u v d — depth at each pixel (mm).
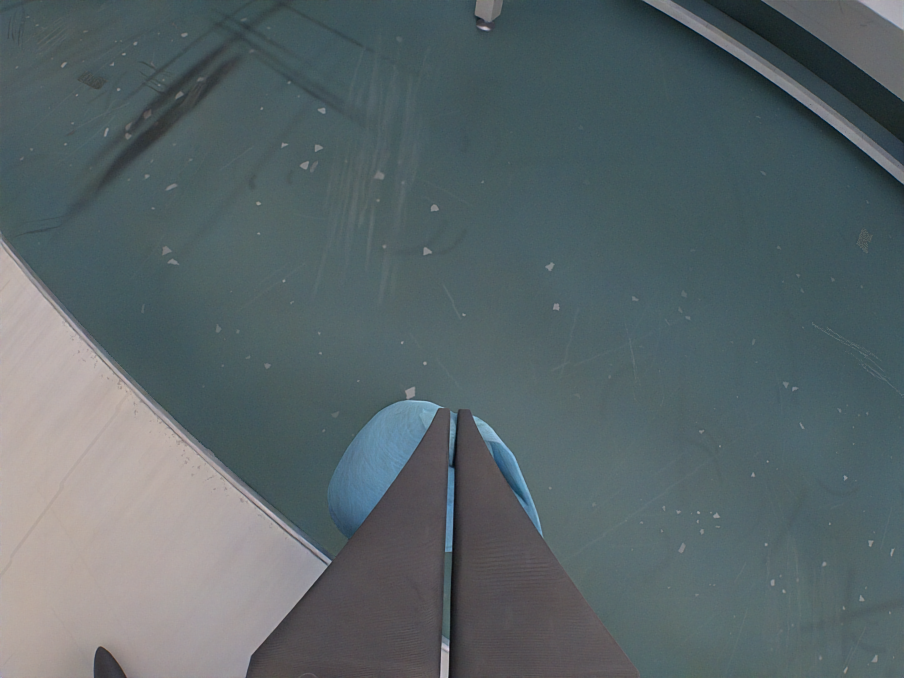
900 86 1387
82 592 270
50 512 283
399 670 102
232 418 1027
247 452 1008
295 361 1078
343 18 1426
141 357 1050
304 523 973
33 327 322
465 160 1276
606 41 1480
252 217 1180
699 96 1438
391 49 1391
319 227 1184
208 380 1048
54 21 1386
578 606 117
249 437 1018
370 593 119
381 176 1242
